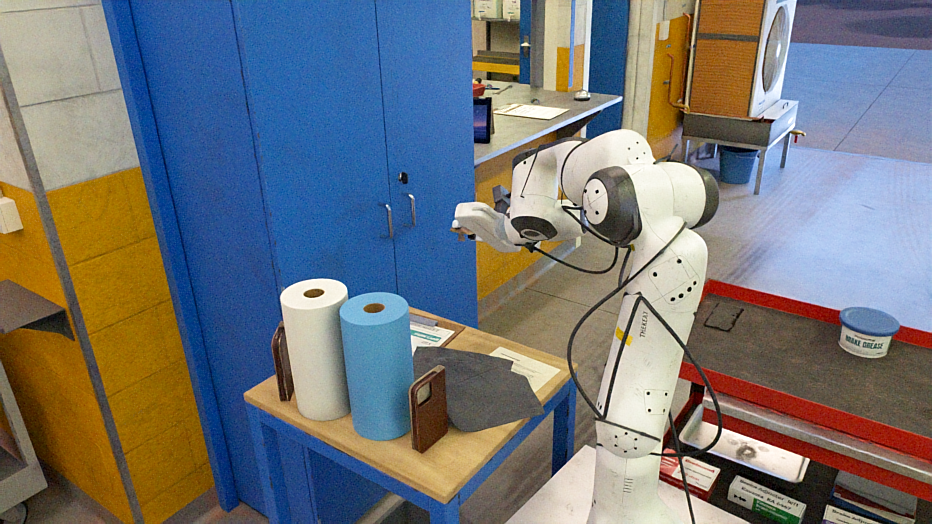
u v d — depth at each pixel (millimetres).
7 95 1553
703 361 1554
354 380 1306
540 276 3897
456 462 1291
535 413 1418
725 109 4939
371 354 1265
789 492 1679
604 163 1107
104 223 1801
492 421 1394
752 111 4830
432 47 2016
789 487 1677
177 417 2129
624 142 1099
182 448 2171
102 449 2043
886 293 3630
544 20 3630
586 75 3817
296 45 1617
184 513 2237
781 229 4433
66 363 1956
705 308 1772
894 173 5386
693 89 5019
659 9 4449
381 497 2337
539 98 3572
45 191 1666
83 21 1648
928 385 1456
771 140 4894
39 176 1646
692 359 1015
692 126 5104
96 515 2315
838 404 1404
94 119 1721
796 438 1363
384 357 1271
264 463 1564
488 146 2778
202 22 1553
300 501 2108
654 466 1170
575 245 4228
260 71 1552
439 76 2073
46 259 1765
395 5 1852
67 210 1718
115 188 1805
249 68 1527
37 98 1605
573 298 3654
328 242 1852
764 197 4968
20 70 1563
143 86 1757
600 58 4652
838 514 1561
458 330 1717
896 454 1285
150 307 1967
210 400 2161
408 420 1363
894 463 1268
